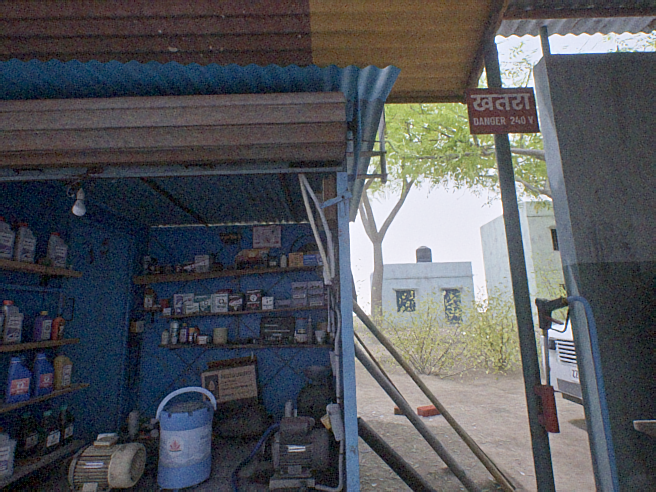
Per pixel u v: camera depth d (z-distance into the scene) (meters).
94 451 1.855
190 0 1.455
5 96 1.541
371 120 1.862
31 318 2.261
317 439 1.906
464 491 1.951
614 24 1.749
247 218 3.574
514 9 1.666
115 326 3.153
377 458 2.420
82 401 2.712
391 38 1.594
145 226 3.661
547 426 1.194
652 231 1.468
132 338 3.364
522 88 1.497
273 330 3.524
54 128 1.294
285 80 1.412
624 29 1.779
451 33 1.585
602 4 1.637
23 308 2.204
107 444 1.859
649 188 1.503
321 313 3.609
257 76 1.409
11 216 2.139
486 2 1.475
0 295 2.053
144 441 2.297
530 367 1.297
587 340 1.399
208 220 3.614
